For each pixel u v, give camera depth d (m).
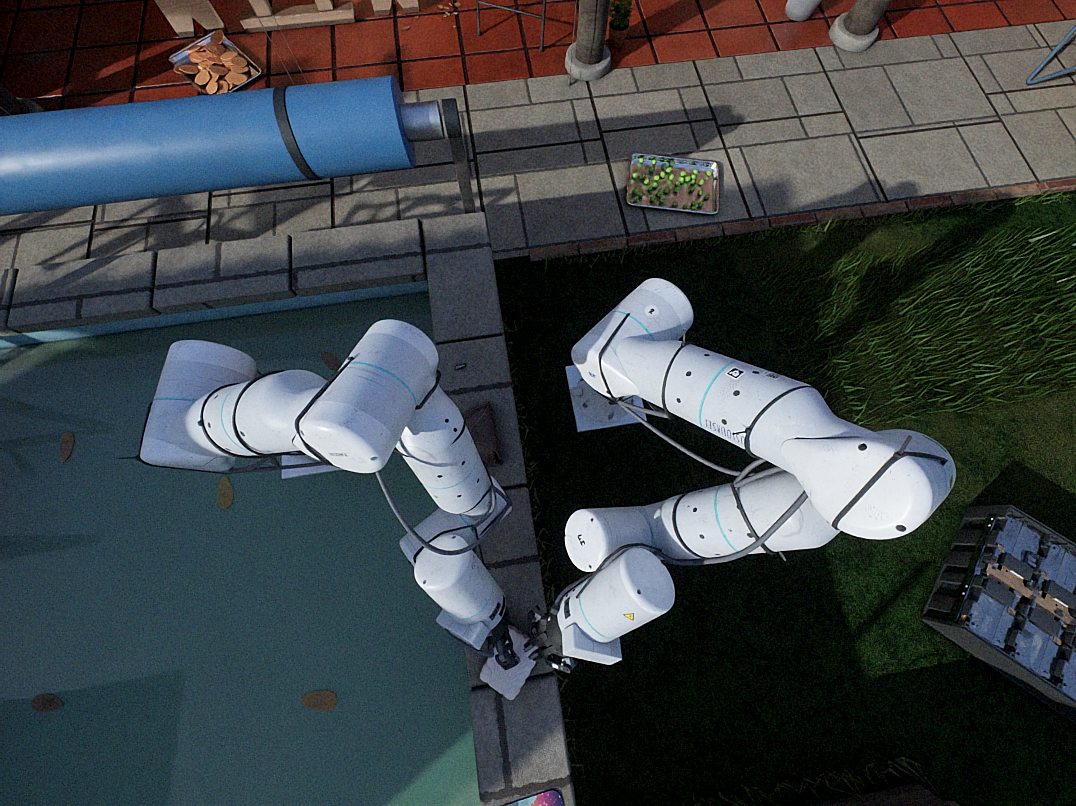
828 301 1.866
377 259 1.185
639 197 2.002
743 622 1.497
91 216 1.950
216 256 1.182
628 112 2.163
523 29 2.330
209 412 0.530
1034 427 1.712
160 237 1.922
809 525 0.495
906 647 1.480
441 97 2.178
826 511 0.414
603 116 2.154
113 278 1.159
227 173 1.064
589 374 0.698
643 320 0.652
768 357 1.787
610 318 0.671
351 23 2.324
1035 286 1.898
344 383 0.441
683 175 2.038
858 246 1.948
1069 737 1.409
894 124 2.159
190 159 1.022
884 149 2.112
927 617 1.484
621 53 2.281
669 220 1.978
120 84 2.180
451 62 2.249
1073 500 1.631
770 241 1.951
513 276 1.884
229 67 2.214
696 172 2.036
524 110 2.160
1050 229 1.987
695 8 2.387
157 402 0.611
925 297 1.876
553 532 1.577
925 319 1.845
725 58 2.279
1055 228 1.989
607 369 0.636
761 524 0.528
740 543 0.559
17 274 1.169
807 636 1.487
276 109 0.996
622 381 0.630
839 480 0.404
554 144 2.105
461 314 1.139
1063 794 1.365
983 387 1.759
